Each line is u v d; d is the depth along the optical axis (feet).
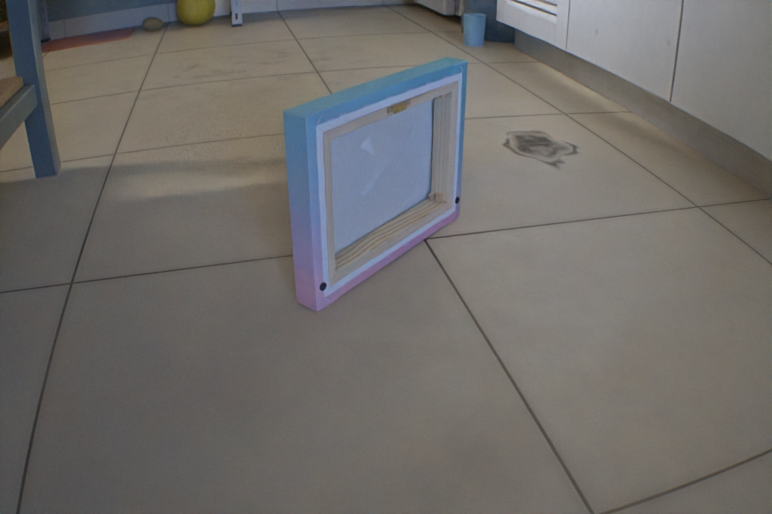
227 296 2.489
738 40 3.098
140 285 2.553
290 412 1.940
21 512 1.520
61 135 4.267
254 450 1.798
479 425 1.890
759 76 2.996
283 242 2.863
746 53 3.058
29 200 3.305
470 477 1.713
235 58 6.096
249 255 2.764
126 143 4.042
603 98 4.941
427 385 2.051
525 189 3.360
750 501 1.550
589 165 3.673
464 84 2.732
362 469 1.743
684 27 3.543
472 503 1.633
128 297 2.475
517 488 1.673
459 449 1.807
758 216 3.133
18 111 2.989
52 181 3.529
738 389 1.971
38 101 3.354
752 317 2.332
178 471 1.713
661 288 2.529
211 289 2.532
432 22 7.765
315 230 2.232
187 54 6.385
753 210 3.196
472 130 4.161
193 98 4.899
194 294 2.500
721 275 2.612
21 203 3.274
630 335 2.260
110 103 4.908
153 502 1.608
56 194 3.363
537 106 4.669
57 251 2.798
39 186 3.472
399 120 2.614
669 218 3.088
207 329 2.302
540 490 1.662
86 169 3.670
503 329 2.307
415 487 1.686
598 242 2.866
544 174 3.540
